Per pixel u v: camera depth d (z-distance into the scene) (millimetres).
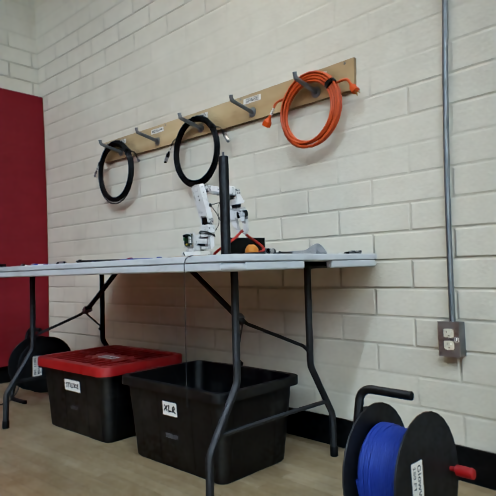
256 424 1771
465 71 1831
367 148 2084
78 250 3626
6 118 3755
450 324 1813
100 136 3427
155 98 3026
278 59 2398
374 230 2062
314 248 1871
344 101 2157
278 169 2398
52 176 3866
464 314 1830
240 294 2567
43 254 3887
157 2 3001
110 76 3337
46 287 3893
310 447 2167
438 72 1894
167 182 2958
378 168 2050
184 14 2844
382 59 2043
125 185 3240
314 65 2261
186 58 2837
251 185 2514
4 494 1855
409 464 1275
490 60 1778
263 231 2462
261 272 2471
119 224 3288
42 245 3884
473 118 1811
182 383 2354
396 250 1999
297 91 2247
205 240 1963
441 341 1834
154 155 3038
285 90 2346
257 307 2489
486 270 1781
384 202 2033
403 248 1980
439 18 1895
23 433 2529
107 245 3381
